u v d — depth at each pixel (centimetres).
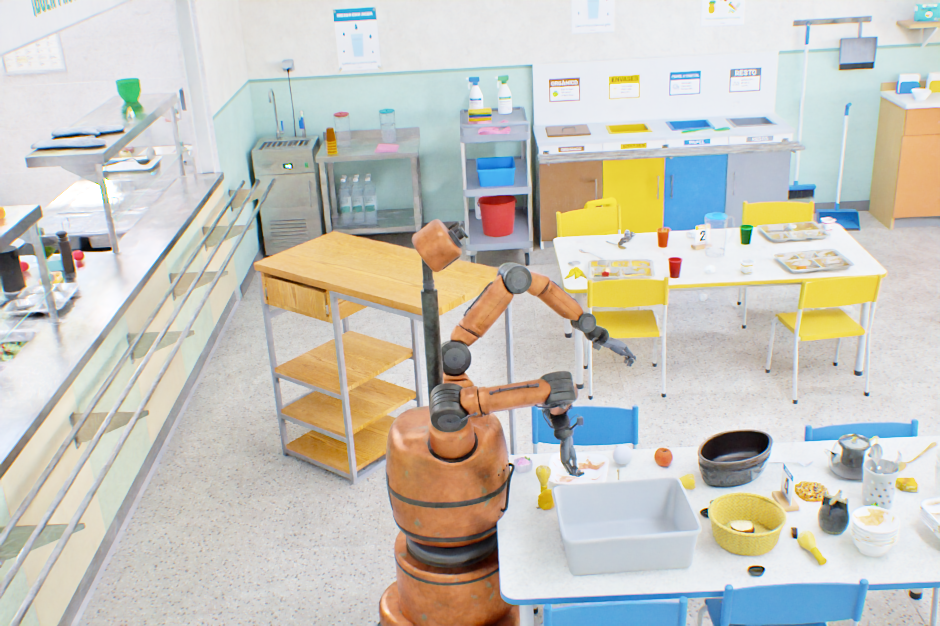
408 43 743.9
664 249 569.8
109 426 405.4
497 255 747.1
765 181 731.1
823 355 575.1
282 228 754.0
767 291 661.1
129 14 736.0
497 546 348.1
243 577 421.9
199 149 652.6
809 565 307.4
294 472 493.2
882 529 311.5
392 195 789.7
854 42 740.3
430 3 732.7
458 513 326.7
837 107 762.1
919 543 314.1
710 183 731.8
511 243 711.3
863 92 757.6
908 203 741.7
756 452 359.9
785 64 749.5
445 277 439.3
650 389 549.8
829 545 315.5
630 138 717.8
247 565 429.0
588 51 746.0
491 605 344.8
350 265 458.8
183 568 429.5
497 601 346.3
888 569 303.7
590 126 753.7
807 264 537.5
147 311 501.7
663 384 539.0
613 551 304.5
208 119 645.7
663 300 521.8
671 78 749.4
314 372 480.5
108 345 447.6
